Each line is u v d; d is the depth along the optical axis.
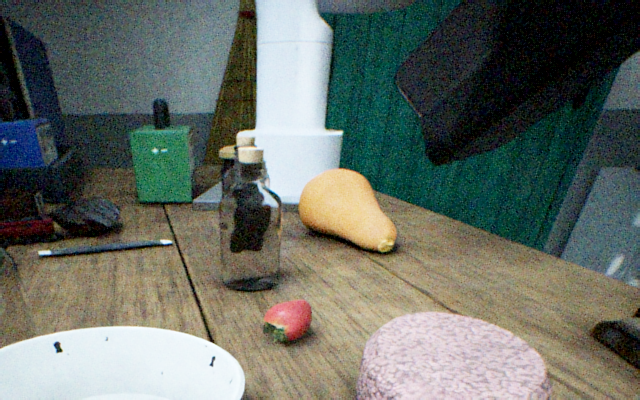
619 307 0.310
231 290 0.341
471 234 0.478
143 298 0.329
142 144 0.572
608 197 1.771
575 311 0.305
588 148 1.749
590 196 1.841
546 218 1.907
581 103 1.634
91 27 1.300
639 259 1.703
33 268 0.388
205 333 0.280
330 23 1.379
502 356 0.179
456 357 0.178
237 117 1.438
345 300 0.324
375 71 1.476
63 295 0.334
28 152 0.599
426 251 0.426
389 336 0.194
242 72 1.367
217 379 0.187
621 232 1.742
